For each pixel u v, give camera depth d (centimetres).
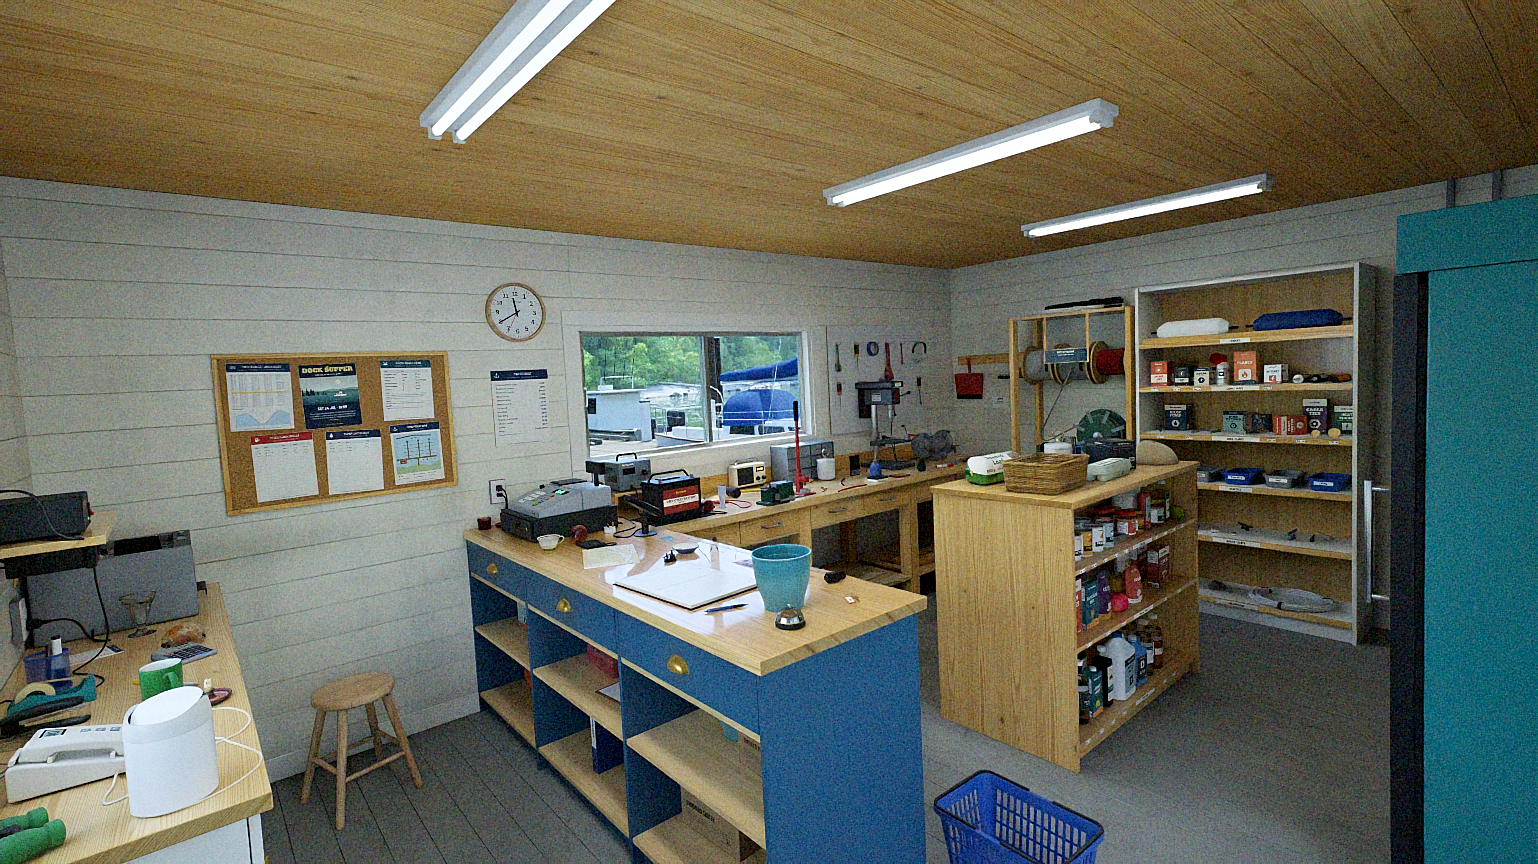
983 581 301.7
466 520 349.8
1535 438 167.4
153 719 127.8
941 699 324.3
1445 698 183.1
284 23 155.7
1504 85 235.3
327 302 310.2
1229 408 451.0
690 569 250.5
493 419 357.3
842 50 181.1
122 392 268.8
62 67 171.9
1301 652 376.8
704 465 442.1
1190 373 449.9
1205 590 445.3
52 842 117.2
